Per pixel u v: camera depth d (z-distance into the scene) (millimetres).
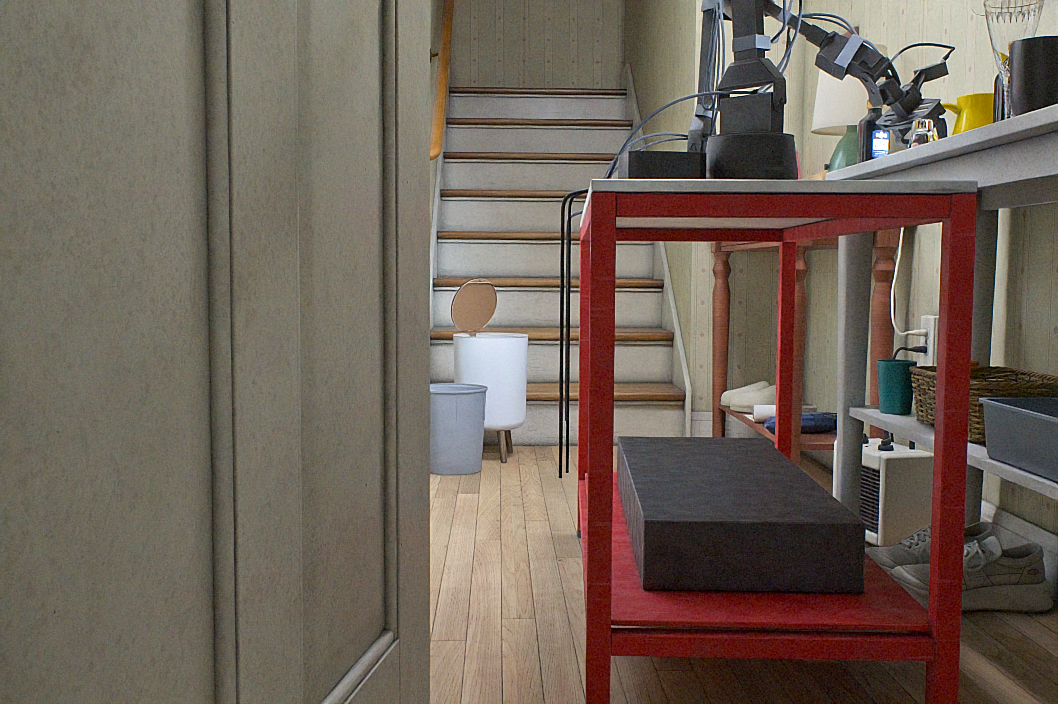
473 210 4442
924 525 2189
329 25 767
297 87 717
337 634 808
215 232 592
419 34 992
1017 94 1355
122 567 501
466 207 4440
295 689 710
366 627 885
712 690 1461
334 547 798
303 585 744
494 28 5369
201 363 584
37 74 430
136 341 510
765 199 1258
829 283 3179
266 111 645
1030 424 1360
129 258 502
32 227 428
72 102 454
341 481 811
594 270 1269
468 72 5381
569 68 5398
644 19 4652
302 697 727
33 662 434
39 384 435
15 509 421
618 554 1620
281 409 677
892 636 1304
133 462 509
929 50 2447
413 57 972
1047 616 1789
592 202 1263
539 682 1486
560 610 1804
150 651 528
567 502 2656
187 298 560
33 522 433
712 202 1260
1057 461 1301
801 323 2531
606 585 1297
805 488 1646
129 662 509
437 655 1588
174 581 552
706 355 3514
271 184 655
